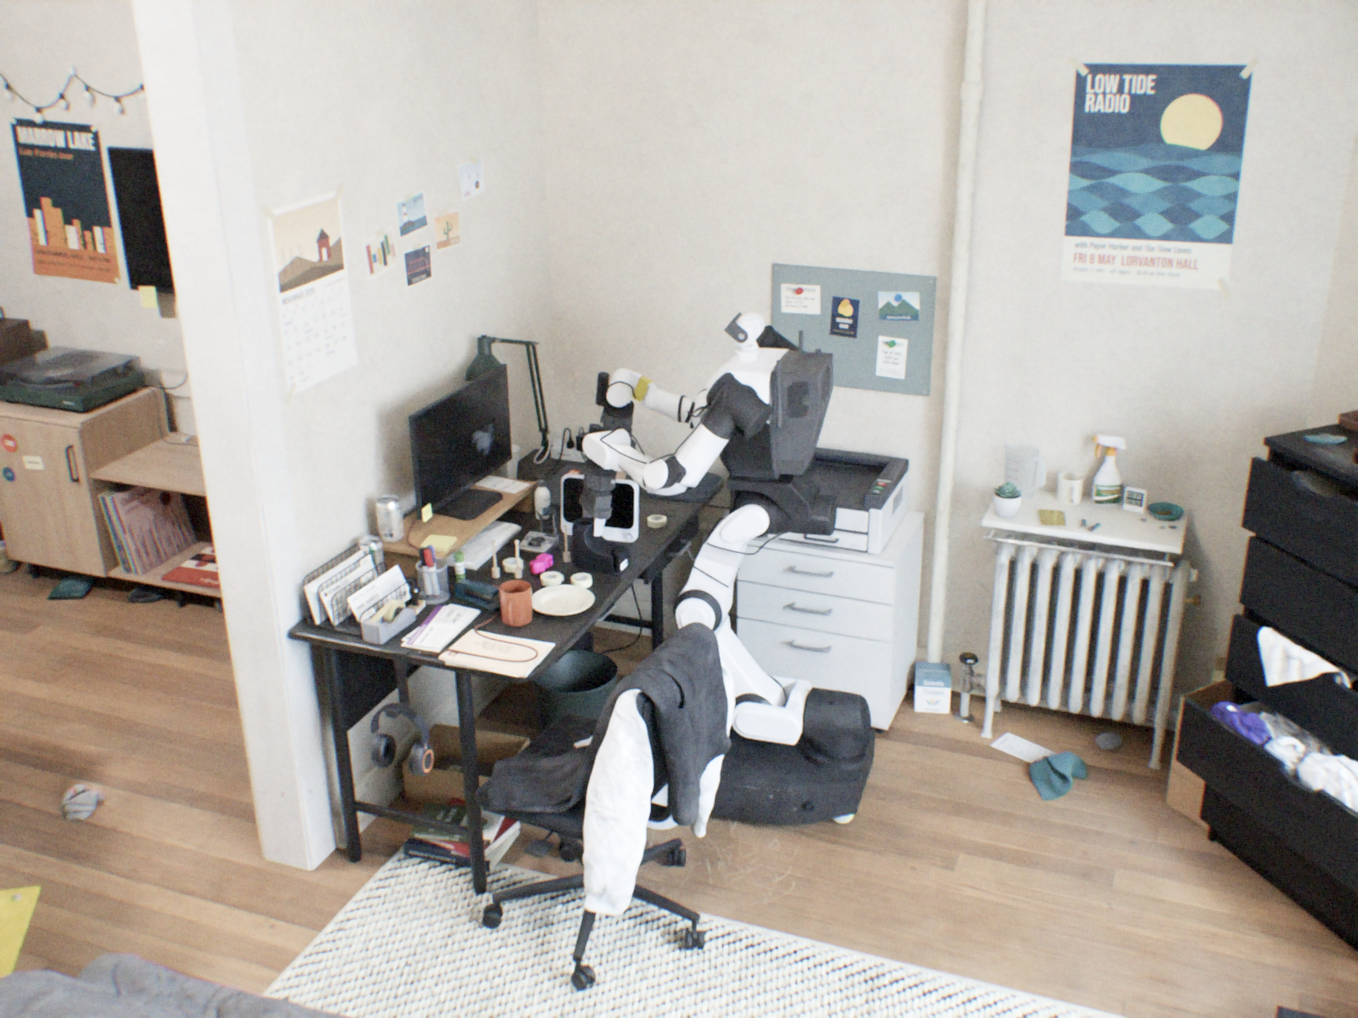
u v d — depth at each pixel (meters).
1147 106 3.970
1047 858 3.995
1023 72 4.059
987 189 4.215
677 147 4.518
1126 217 4.099
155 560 5.494
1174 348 4.187
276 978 3.576
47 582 5.658
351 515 3.933
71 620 5.360
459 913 3.805
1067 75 4.019
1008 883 3.899
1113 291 4.190
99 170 5.387
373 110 3.772
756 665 4.210
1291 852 3.705
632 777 3.336
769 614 4.536
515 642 3.584
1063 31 3.981
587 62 4.524
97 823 4.187
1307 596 3.539
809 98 4.308
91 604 5.479
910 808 4.218
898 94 4.208
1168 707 4.319
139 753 4.526
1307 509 3.450
